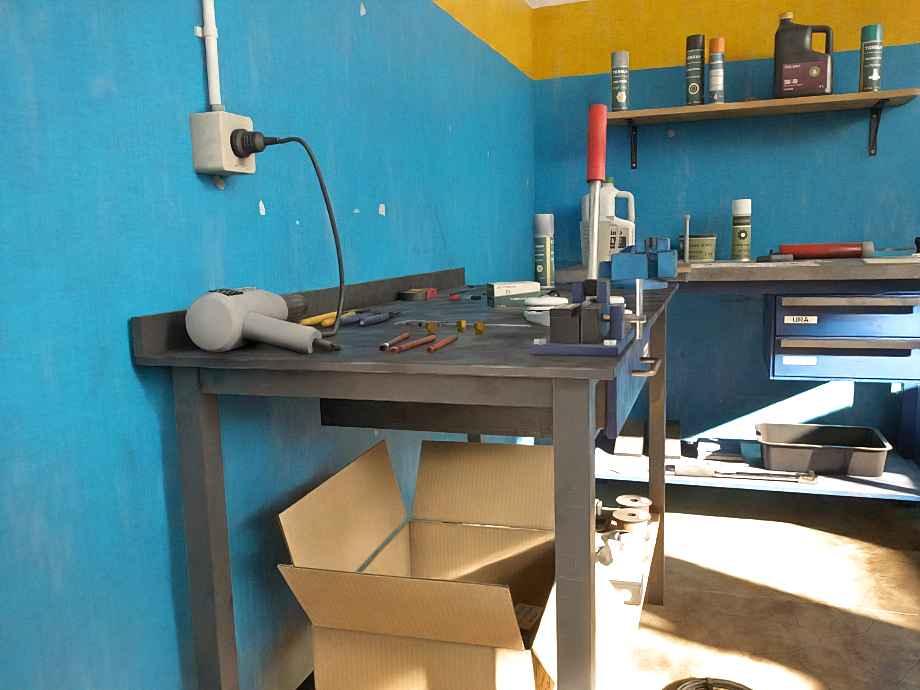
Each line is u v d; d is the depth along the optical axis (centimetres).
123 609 97.7
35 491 84.8
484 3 240.4
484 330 112.8
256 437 125.2
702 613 201.7
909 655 179.2
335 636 109.6
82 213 90.4
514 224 279.4
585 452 83.5
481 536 146.4
